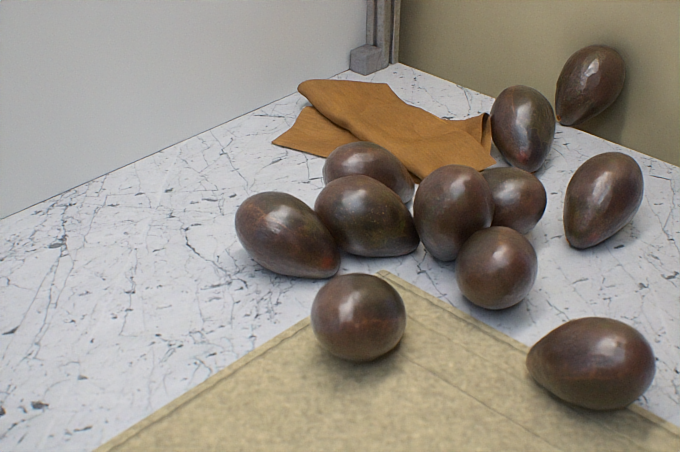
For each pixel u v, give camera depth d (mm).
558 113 1073
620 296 818
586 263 858
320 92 1075
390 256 865
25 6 846
